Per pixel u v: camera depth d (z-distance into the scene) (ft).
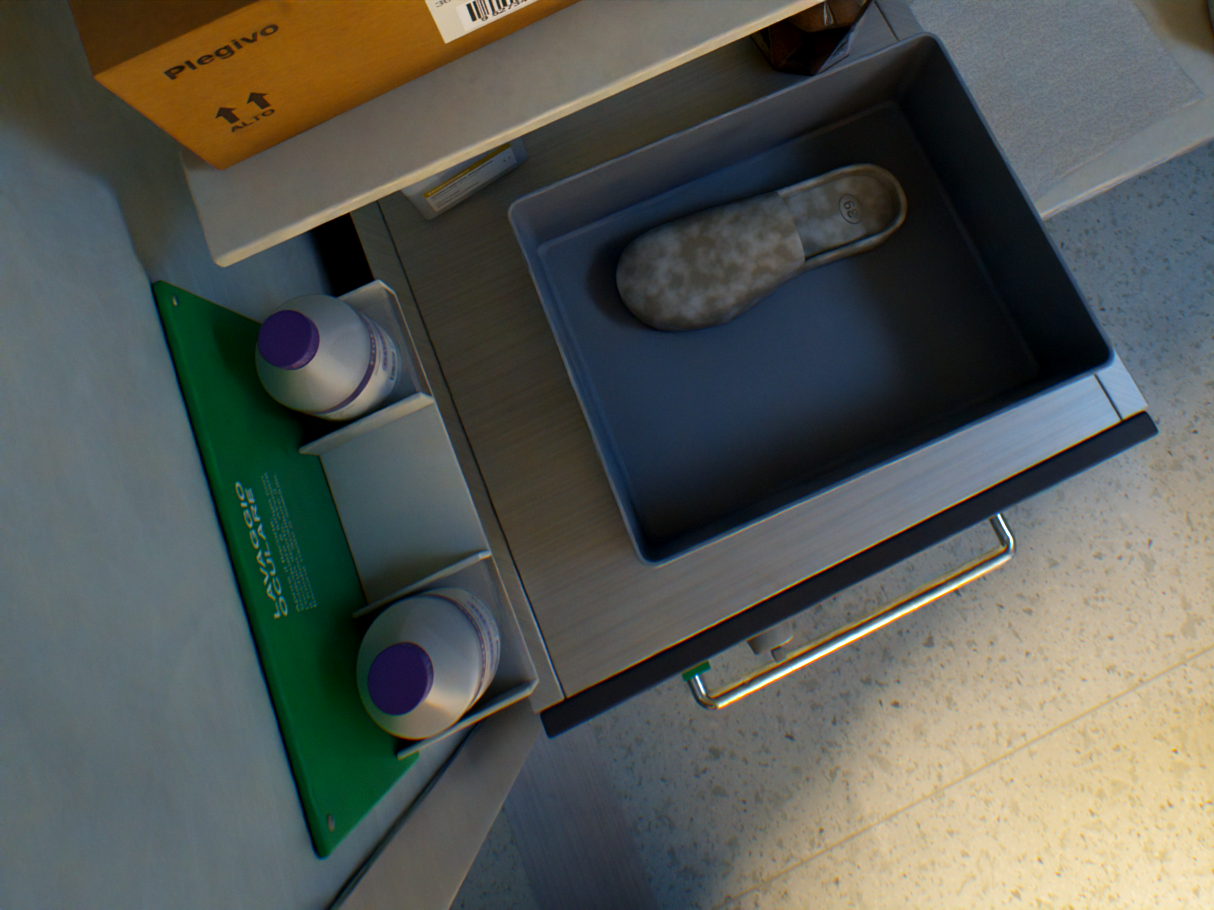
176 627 1.745
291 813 1.865
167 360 2.171
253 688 1.925
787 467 3.473
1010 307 3.581
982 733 5.547
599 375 3.602
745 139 3.617
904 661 5.677
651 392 3.575
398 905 2.082
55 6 2.396
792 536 3.415
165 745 1.565
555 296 3.694
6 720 1.256
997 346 3.565
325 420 2.827
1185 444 5.962
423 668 2.087
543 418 3.578
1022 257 3.352
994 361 3.549
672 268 3.529
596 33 2.210
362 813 2.090
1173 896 5.271
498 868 5.462
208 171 2.154
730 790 5.522
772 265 3.468
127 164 2.419
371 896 1.978
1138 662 5.618
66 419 1.682
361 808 2.096
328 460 2.793
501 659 2.614
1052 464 3.451
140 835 1.415
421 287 3.748
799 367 3.576
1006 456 3.461
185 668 1.717
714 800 5.511
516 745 3.630
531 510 3.483
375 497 2.756
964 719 5.573
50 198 1.959
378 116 2.174
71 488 1.611
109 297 2.027
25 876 1.180
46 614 1.418
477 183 3.740
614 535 3.444
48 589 1.446
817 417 3.520
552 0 2.166
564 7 2.220
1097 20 5.268
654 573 3.400
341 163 2.145
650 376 3.592
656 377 3.590
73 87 2.297
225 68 1.818
